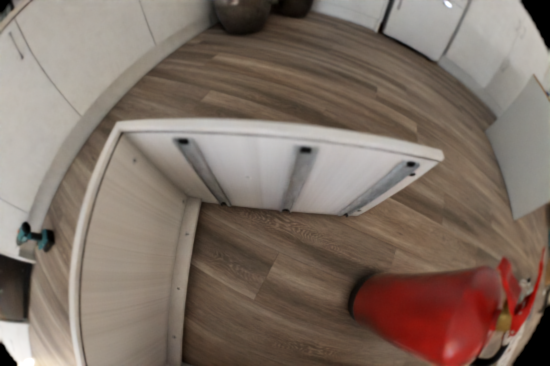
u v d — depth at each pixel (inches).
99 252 8.63
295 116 30.04
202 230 22.73
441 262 19.26
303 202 19.81
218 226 22.96
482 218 21.16
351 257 21.01
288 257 21.34
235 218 23.38
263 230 22.74
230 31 43.00
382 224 22.54
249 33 43.59
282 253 21.56
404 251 20.74
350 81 34.51
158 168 15.72
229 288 19.82
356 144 9.69
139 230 13.34
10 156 10.62
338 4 46.61
